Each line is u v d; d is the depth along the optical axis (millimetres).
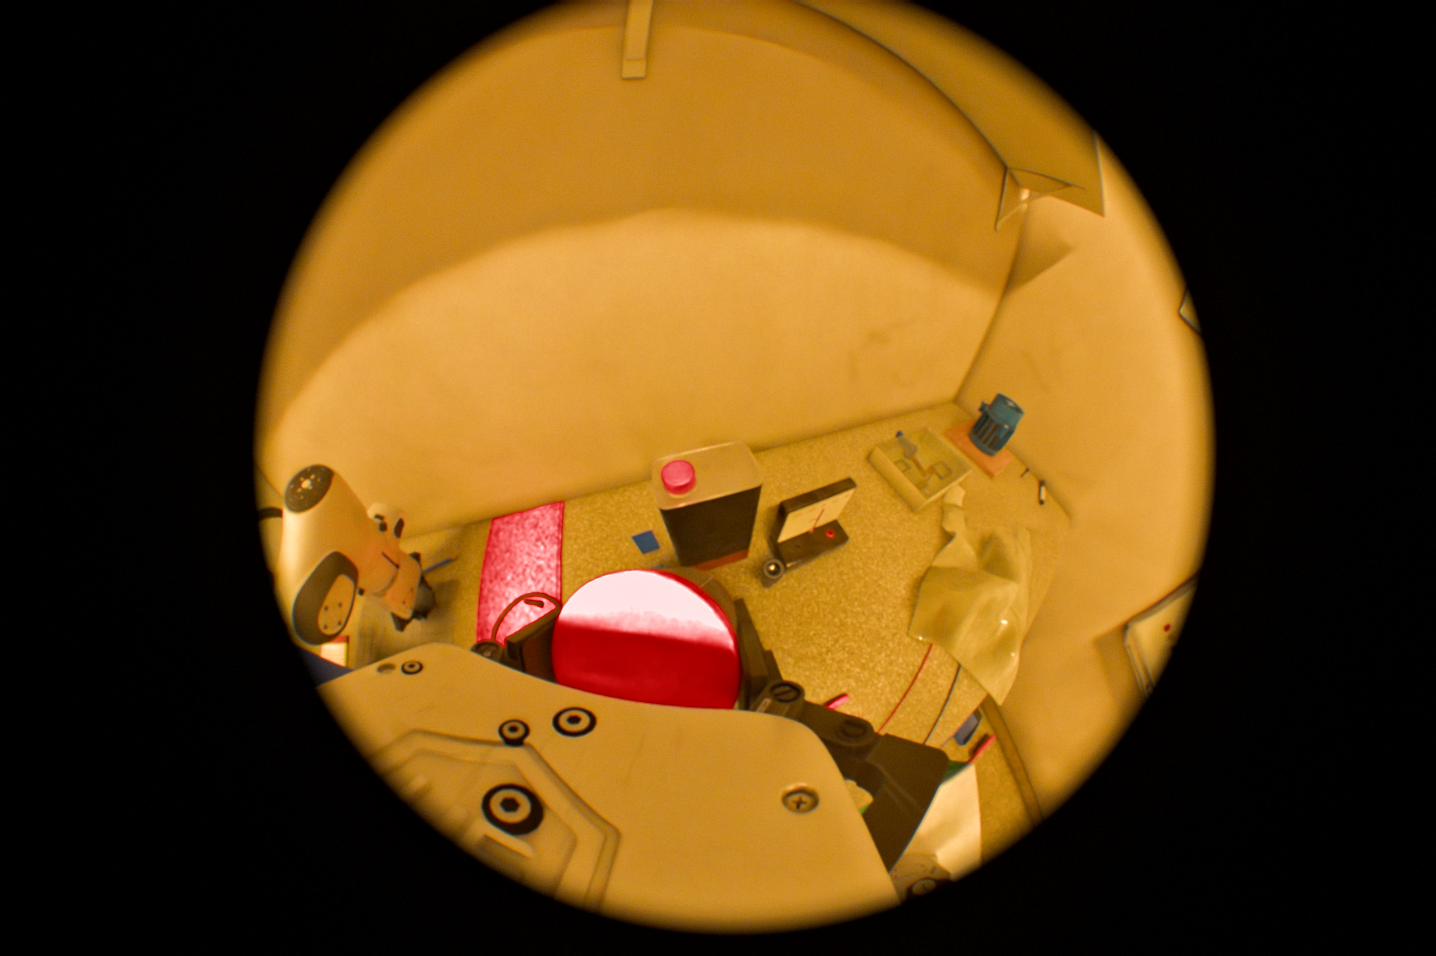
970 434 587
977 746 399
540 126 86
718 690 67
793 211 245
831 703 219
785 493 468
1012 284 427
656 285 264
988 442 522
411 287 118
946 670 227
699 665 71
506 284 188
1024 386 502
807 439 586
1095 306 199
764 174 203
